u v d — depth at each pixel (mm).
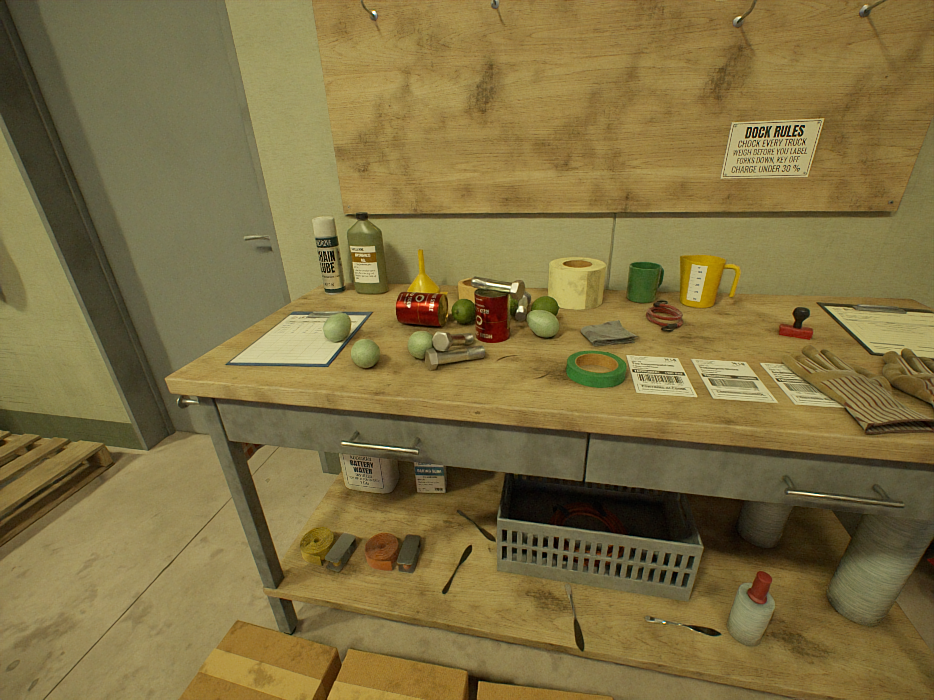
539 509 1411
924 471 666
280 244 1496
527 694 869
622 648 1027
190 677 1205
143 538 1647
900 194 1067
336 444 898
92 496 1860
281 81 1267
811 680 954
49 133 1639
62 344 1933
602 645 1035
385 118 1235
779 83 1023
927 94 979
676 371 835
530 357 915
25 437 2058
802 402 726
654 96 1084
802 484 718
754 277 1232
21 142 1564
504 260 1359
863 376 739
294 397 839
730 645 1024
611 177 1182
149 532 1672
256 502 1093
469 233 1345
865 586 1013
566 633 1063
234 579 1476
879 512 711
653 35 1033
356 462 1463
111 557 1574
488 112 1175
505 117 1172
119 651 1275
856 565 1021
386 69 1181
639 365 862
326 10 1150
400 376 860
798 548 1255
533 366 878
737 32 1000
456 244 1369
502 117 1173
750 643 1014
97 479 1957
